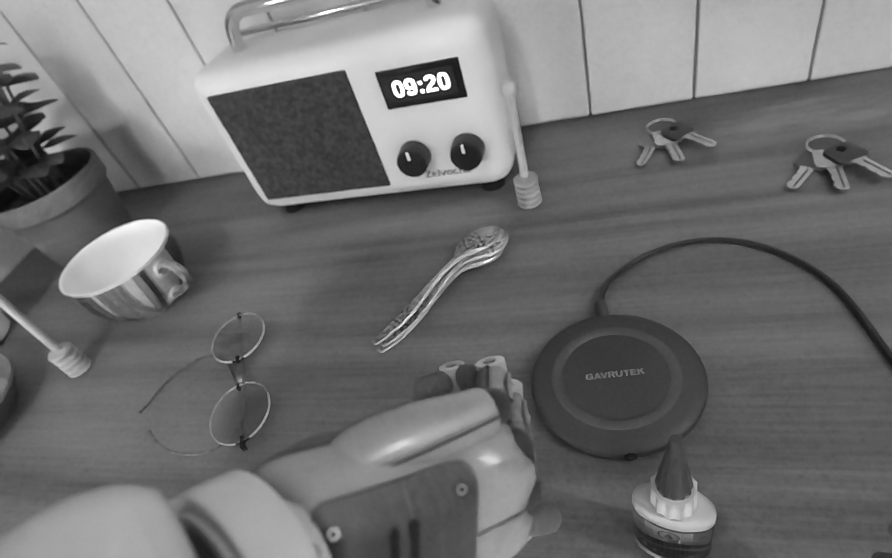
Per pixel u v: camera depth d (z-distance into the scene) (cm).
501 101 43.6
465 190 50.8
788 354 31.0
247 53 45.6
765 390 29.9
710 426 29.3
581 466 29.6
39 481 39.4
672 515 21.6
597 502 28.1
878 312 31.4
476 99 42.1
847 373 29.4
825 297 33.0
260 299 47.5
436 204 50.5
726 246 37.8
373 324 41.6
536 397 32.2
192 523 10.3
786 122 45.5
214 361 43.4
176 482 36.1
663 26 47.1
